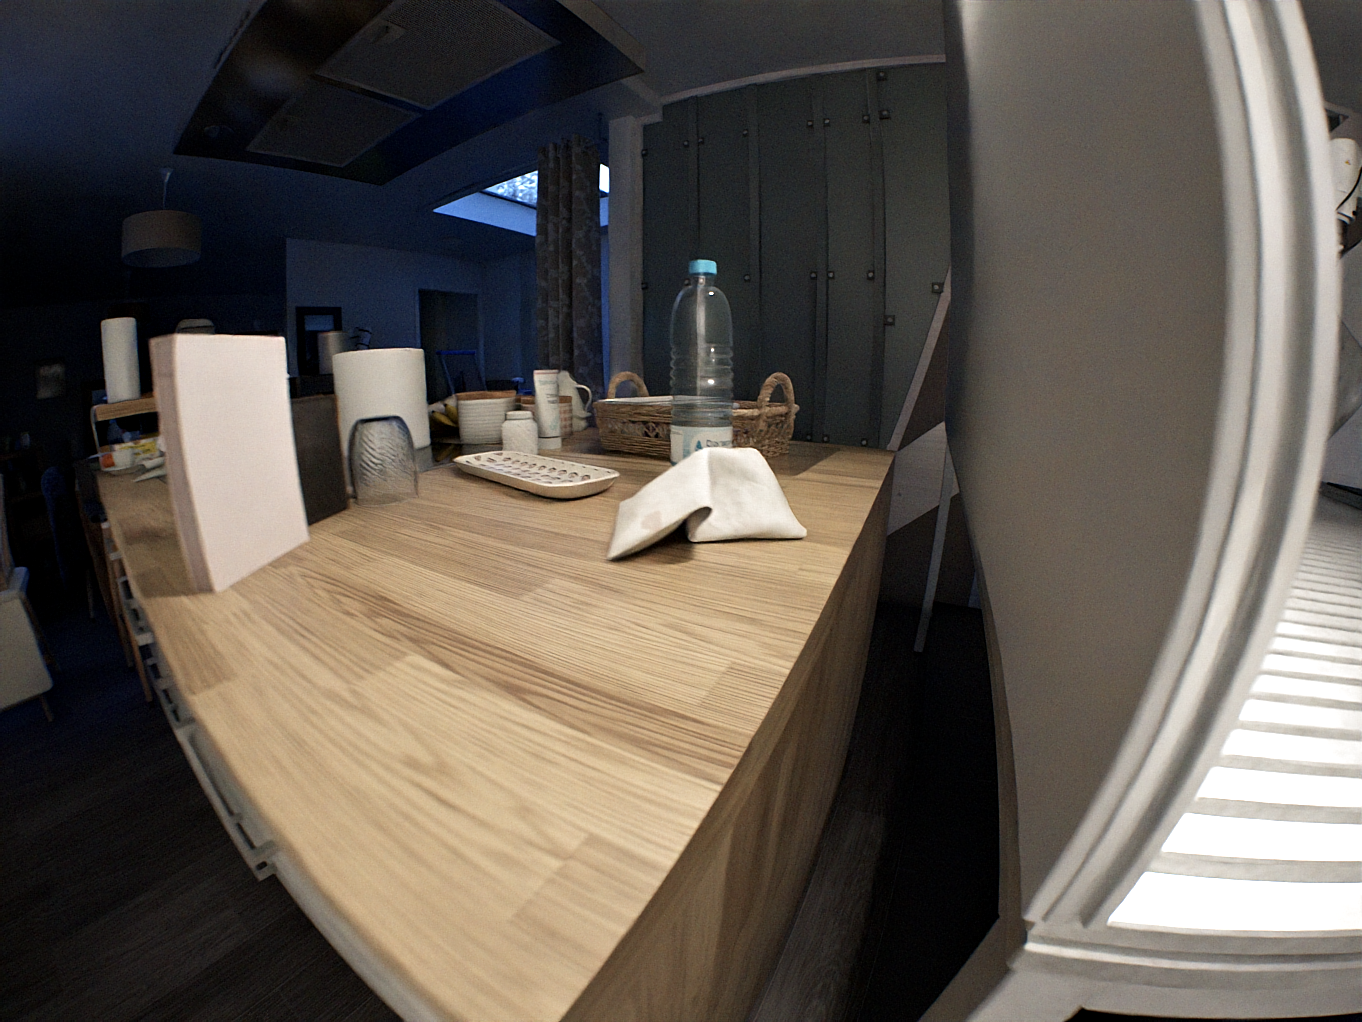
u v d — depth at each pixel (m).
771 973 0.714
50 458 3.480
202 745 0.625
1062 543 0.149
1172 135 0.058
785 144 1.978
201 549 0.280
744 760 0.182
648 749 0.181
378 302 4.711
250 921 0.674
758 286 2.217
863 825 1.058
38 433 3.307
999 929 0.131
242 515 0.322
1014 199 0.251
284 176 2.441
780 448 0.827
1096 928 0.080
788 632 0.268
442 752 0.173
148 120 1.325
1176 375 0.072
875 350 2.039
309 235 3.734
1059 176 0.146
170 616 0.249
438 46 0.605
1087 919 0.082
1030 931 0.094
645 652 0.251
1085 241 0.126
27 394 3.116
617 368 2.628
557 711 0.203
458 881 0.119
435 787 0.155
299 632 0.251
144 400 0.959
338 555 0.375
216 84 0.515
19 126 0.835
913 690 1.588
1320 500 0.562
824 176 1.930
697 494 0.375
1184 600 0.065
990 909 0.594
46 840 0.610
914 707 1.496
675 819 0.148
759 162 2.064
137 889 0.628
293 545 0.388
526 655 0.246
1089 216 0.119
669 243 2.385
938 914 0.610
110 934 0.496
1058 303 0.167
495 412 0.981
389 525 0.458
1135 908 0.082
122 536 0.402
